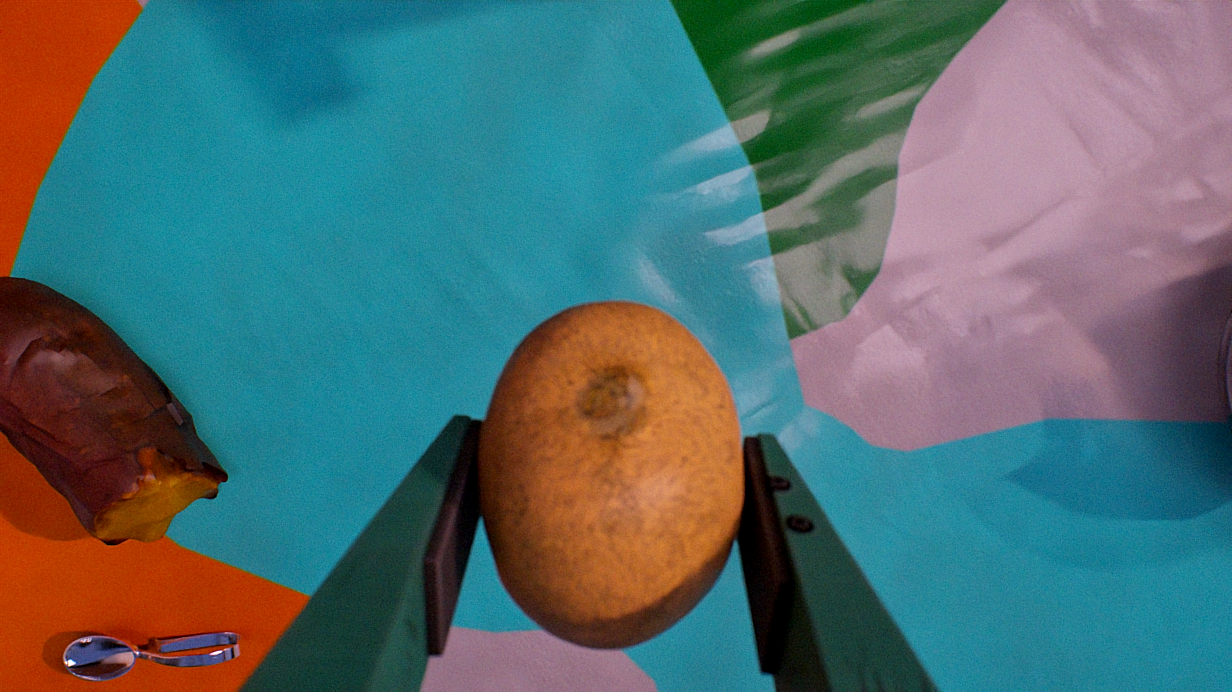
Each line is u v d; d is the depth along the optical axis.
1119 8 0.379
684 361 0.106
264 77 0.414
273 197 0.419
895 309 0.400
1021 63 0.385
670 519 0.097
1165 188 0.385
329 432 0.428
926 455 0.405
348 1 0.407
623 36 0.398
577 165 0.405
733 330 0.407
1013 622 0.409
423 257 0.416
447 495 0.106
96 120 0.423
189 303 0.428
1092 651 0.407
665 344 0.106
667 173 0.402
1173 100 0.381
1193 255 0.387
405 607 0.088
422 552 0.095
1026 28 0.383
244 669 0.444
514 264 0.412
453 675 0.435
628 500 0.094
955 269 0.396
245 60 0.414
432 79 0.407
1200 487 0.396
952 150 0.391
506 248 0.412
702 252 0.404
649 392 0.101
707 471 0.101
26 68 0.423
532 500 0.097
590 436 0.098
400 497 0.103
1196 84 0.380
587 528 0.094
